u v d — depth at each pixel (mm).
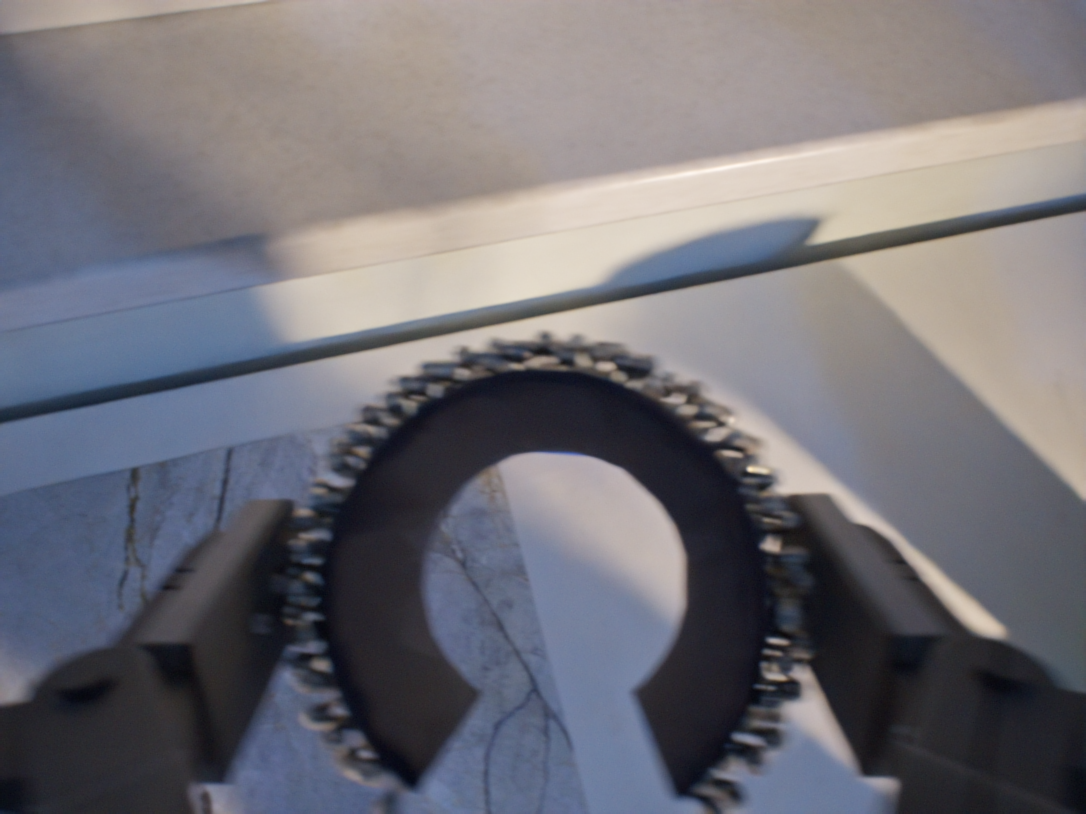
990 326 416
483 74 334
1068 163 440
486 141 314
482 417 119
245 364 404
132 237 283
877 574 91
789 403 387
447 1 357
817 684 101
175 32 339
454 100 325
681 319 409
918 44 358
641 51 346
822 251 457
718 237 414
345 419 372
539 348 113
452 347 394
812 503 109
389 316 400
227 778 89
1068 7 378
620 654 324
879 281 427
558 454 363
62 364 363
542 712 311
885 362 401
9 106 313
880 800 301
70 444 359
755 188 335
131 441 361
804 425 381
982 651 74
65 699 72
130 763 64
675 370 393
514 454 151
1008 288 429
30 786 62
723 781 98
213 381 379
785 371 396
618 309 410
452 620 327
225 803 290
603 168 310
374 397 378
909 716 79
